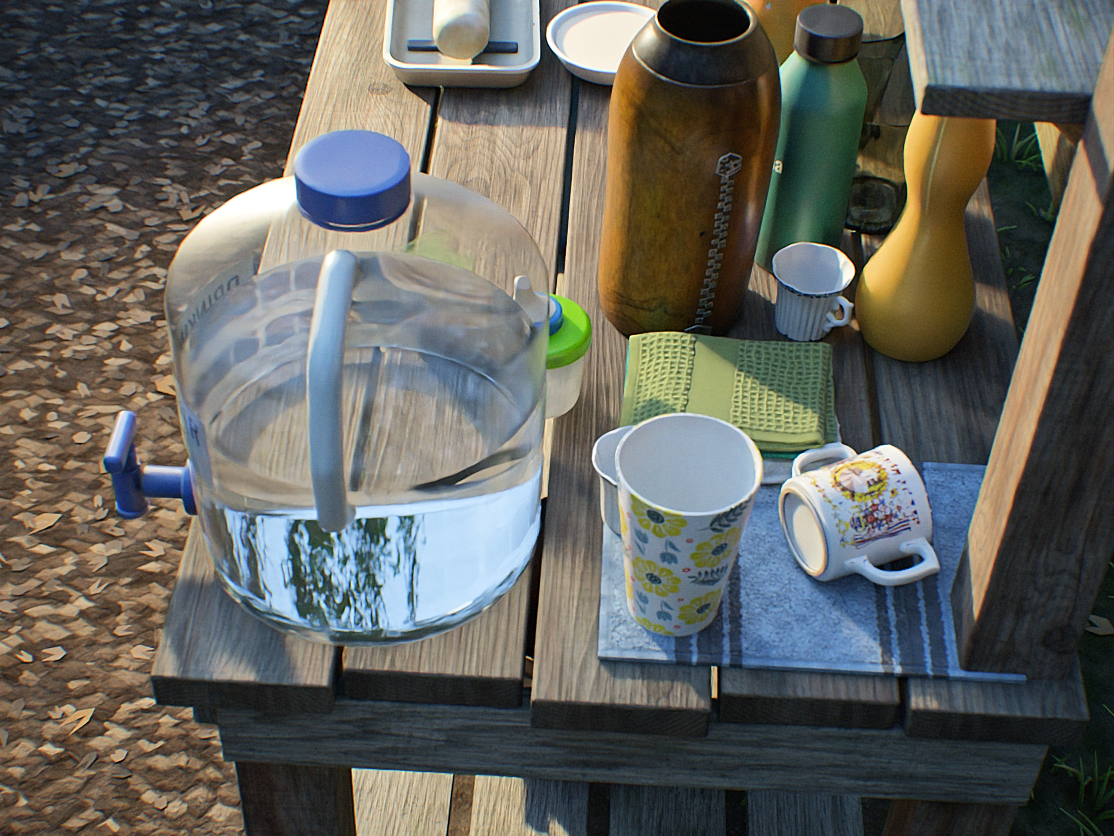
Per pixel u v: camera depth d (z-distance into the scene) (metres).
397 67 1.647
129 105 2.994
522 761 1.262
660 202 1.334
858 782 1.264
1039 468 1.074
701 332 1.423
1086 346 1.006
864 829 2.060
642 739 1.239
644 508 1.125
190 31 3.157
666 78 1.277
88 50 3.102
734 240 1.367
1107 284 0.974
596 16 1.729
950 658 1.218
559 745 1.247
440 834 1.688
